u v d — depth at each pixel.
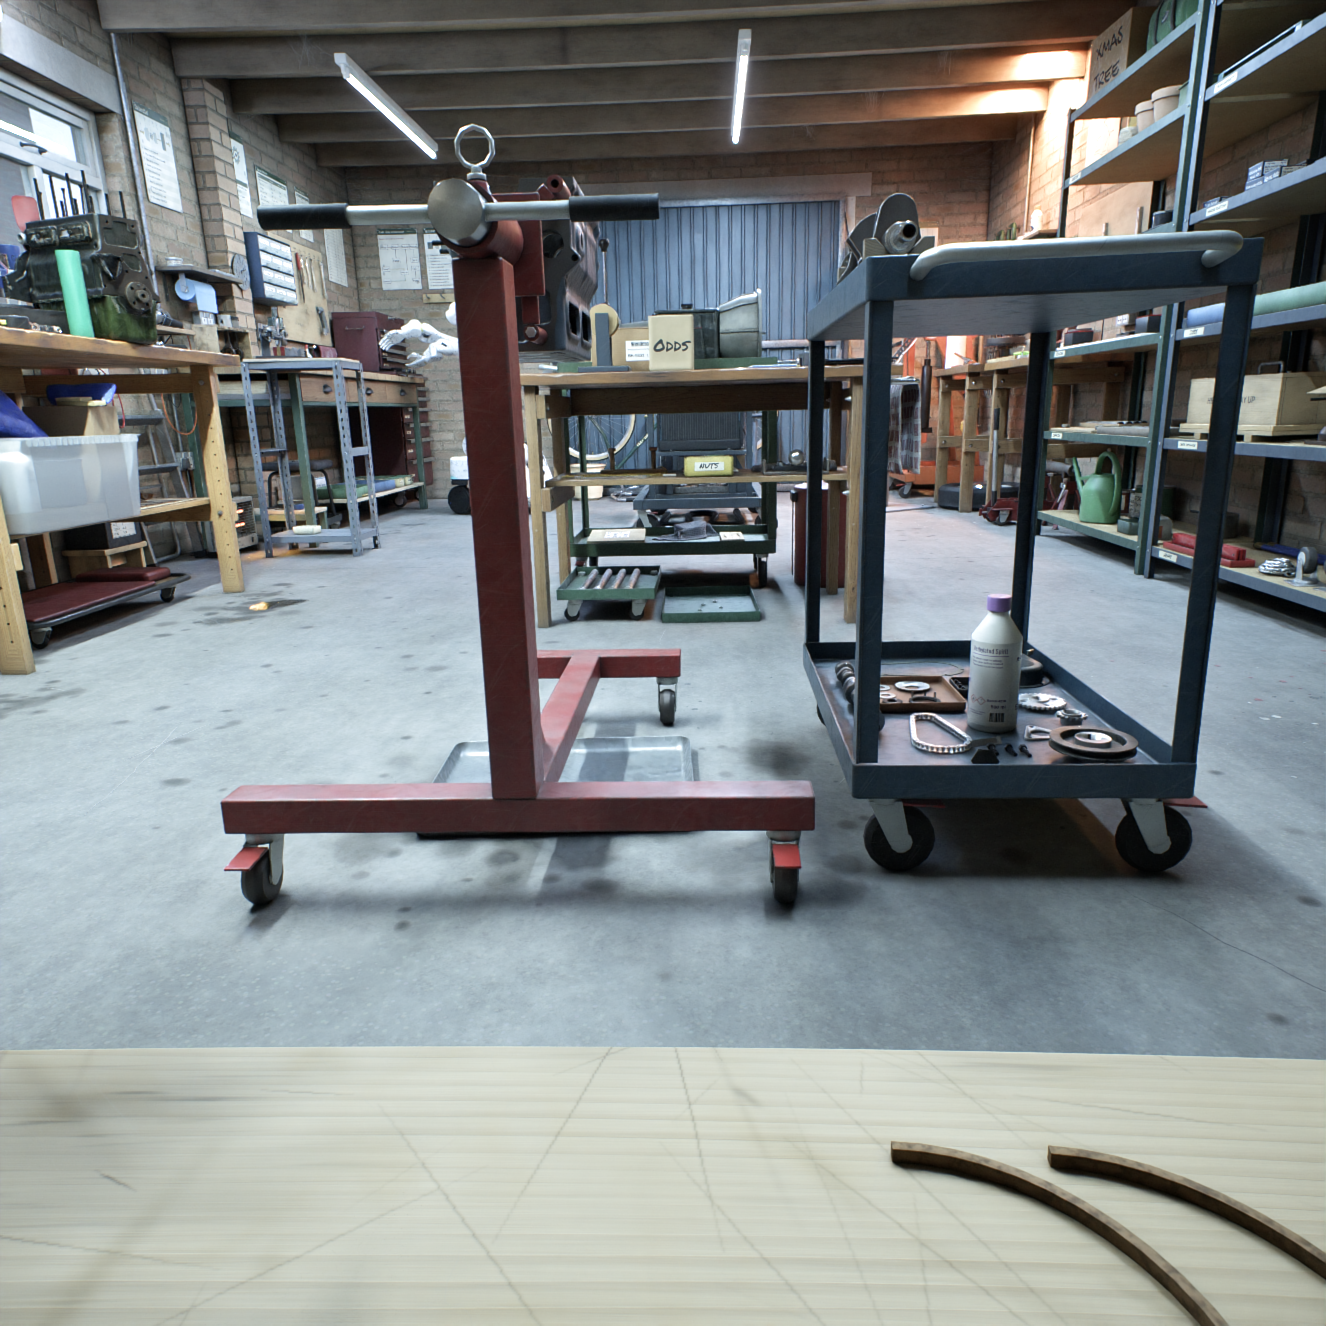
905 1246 0.183
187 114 5.052
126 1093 0.230
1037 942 1.209
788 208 7.127
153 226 4.731
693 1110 0.218
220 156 5.168
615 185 7.154
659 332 2.795
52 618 2.871
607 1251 0.183
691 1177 0.200
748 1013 1.080
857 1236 0.185
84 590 3.308
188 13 4.357
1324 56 2.878
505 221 1.113
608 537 3.746
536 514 2.947
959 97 5.899
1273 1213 0.190
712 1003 1.100
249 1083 0.232
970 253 1.077
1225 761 1.791
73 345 2.750
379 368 6.849
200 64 4.951
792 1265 0.179
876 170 7.055
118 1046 1.060
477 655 2.709
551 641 2.853
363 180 7.226
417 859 1.474
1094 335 5.173
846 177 7.073
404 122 5.603
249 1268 0.183
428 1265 0.181
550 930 1.262
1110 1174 0.198
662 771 1.796
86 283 2.932
